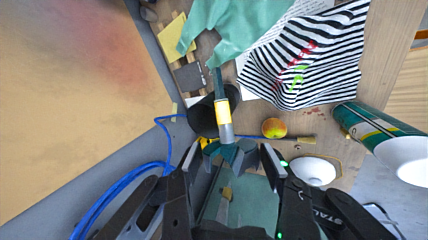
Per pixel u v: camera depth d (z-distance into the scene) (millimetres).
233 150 110
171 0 318
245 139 129
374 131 179
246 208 465
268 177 87
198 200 578
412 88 284
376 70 220
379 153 166
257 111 375
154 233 359
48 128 198
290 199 55
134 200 62
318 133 326
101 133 259
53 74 206
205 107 339
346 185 370
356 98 253
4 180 162
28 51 186
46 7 205
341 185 378
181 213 50
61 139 209
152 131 380
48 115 198
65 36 222
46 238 193
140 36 358
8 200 164
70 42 227
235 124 444
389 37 196
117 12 305
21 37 181
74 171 220
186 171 83
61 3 220
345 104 255
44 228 192
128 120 310
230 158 110
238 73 338
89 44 252
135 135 324
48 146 196
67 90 219
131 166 317
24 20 185
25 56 183
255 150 96
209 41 329
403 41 192
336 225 54
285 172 70
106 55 277
